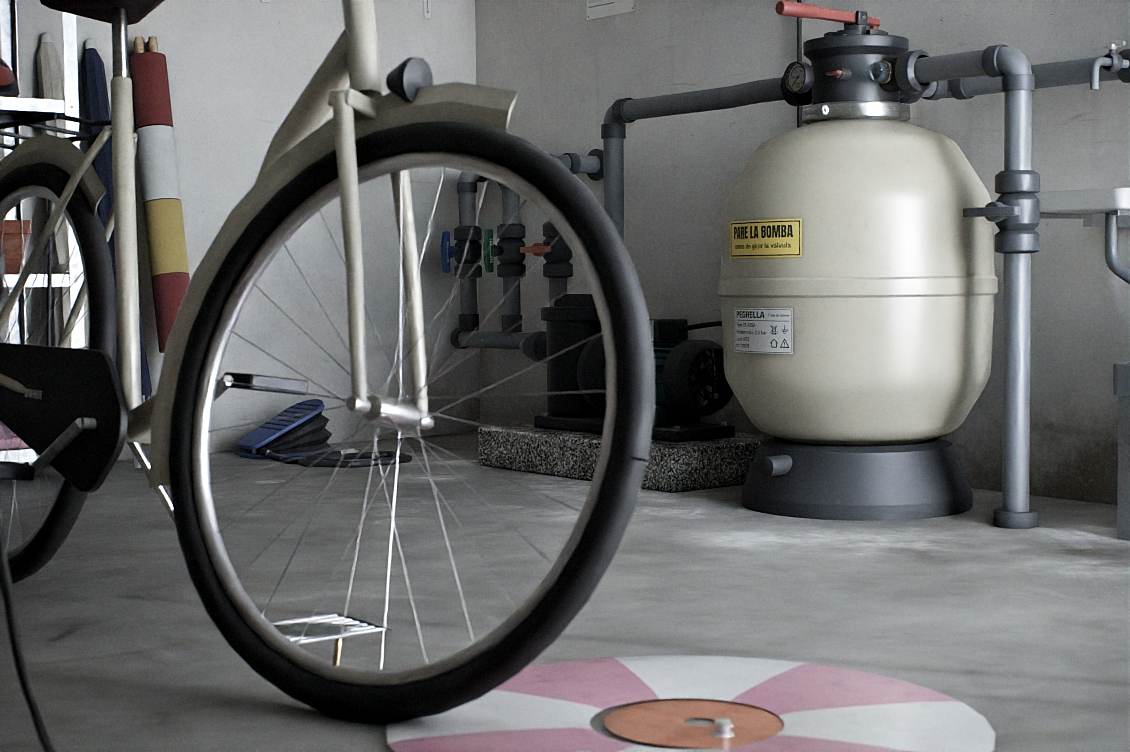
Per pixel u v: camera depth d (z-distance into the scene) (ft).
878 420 11.017
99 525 11.178
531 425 14.536
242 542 10.399
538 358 14.652
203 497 6.793
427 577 9.128
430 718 6.107
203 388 6.893
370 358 16.753
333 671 6.261
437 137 6.403
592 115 15.928
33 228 14.639
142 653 7.349
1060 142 11.869
